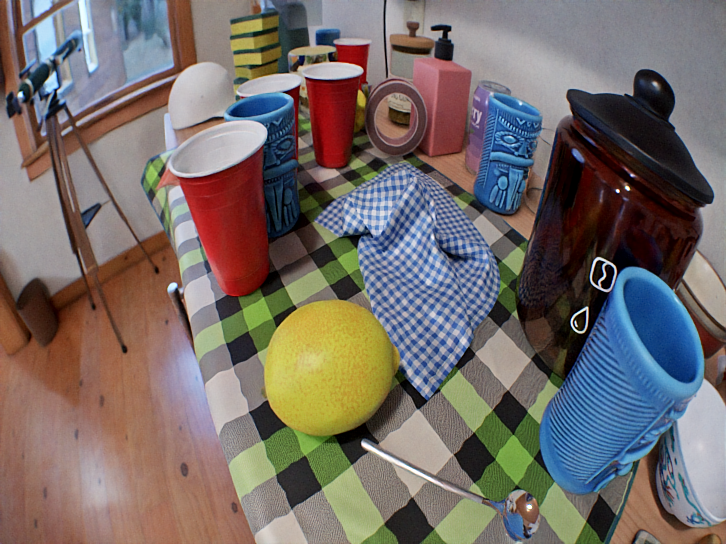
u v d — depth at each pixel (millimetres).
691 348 108
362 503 182
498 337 272
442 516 175
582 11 327
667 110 132
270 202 326
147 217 1686
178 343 1366
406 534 169
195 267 323
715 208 222
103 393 1118
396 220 321
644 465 169
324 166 473
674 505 114
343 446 209
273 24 522
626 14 266
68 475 806
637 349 109
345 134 446
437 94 457
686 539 108
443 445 209
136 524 788
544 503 171
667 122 139
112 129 1299
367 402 181
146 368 1250
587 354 156
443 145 513
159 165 528
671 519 128
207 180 214
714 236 232
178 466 981
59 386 1074
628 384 115
